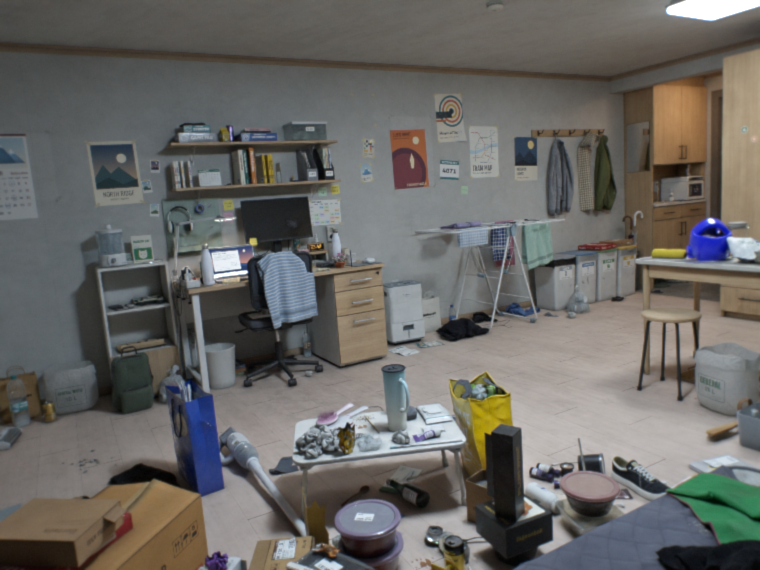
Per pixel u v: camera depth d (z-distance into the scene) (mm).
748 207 4472
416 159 4978
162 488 1849
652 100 5913
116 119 3801
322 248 4398
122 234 3881
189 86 4008
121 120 3816
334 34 3777
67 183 3694
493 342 4525
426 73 4951
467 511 2091
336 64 4520
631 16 3873
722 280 3036
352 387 3689
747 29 4465
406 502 2252
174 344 3850
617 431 2749
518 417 3006
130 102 3833
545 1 3425
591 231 6145
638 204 6215
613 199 6130
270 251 4404
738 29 4444
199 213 4103
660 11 3807
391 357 4316
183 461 2492
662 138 6030
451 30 3886
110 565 1494
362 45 4096
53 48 3579
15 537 1439
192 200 4071
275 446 2870
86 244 3780
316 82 4466
